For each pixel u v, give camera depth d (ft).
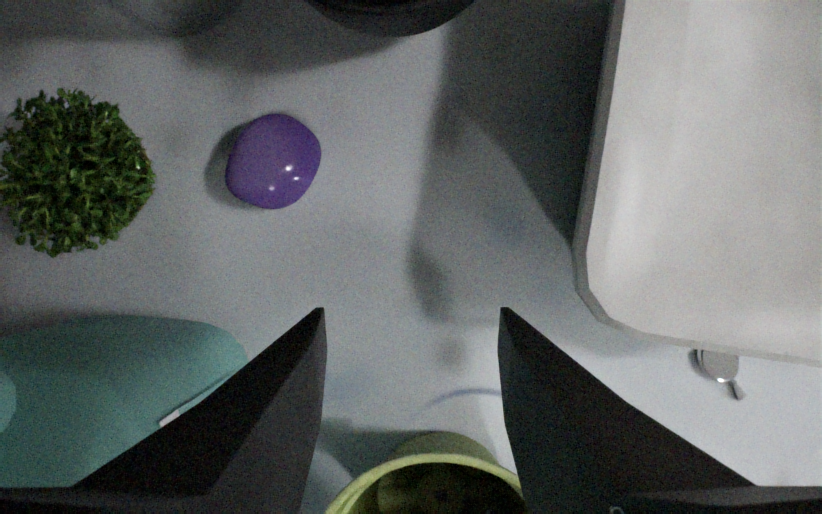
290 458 0.331
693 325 0.707
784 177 0.711
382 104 1.005
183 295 1.029
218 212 1.023
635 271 0.710
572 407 0.290
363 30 0.828
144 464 0.248
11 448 0.574
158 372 0.711
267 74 1.014
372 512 0.965
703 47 0.713
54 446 0.576
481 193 0.999
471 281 1.003
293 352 0.346
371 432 1.016
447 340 1.007
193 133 1.022
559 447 0.292
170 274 1.029
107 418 0.596
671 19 0.701
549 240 0.995
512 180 0.996
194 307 1.028
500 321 0.406
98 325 0.869
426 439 0.938
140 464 0.248
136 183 0.930
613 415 0.283
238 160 0.939
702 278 0.714
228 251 1.023
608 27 0.731
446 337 1.007
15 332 1.047
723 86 0.712
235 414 0.286
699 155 0.716
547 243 0.995
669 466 0.245
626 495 0.224
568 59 0.988
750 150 0.712
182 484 0.237
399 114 1.004
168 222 1.028
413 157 1.004
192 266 1.027
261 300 1.022
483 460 0.725
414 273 1.007
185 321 0.962
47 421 0.586
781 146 0.710
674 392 0.989
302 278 1.017
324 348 0.408
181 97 1.022
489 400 1.005
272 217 1.018
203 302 1.027
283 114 0.962
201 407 0.291
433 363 1.009
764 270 0.714
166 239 1.028
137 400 0.631
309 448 0.365
